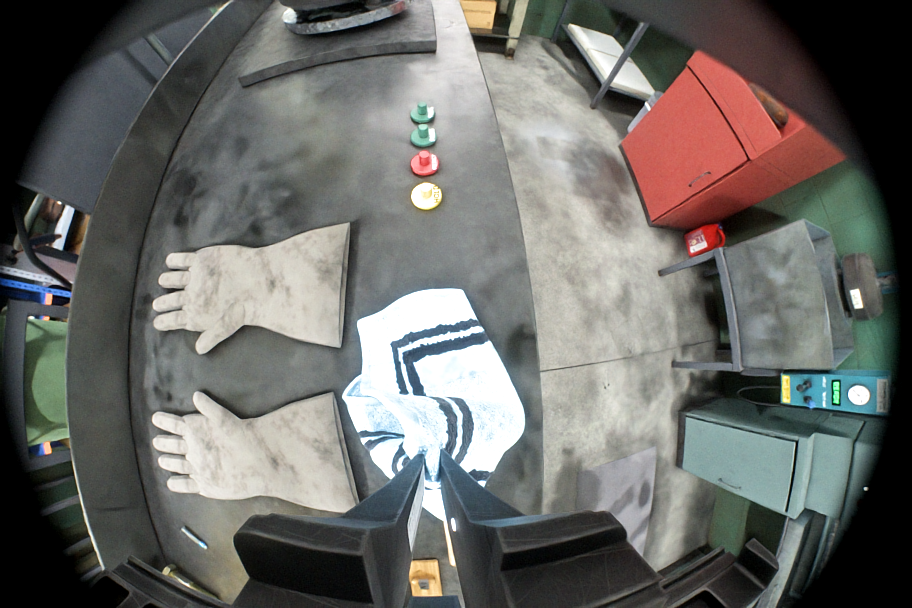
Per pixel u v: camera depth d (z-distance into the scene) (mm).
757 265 618
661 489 1039
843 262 311
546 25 1433
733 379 1077
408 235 272
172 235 259
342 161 283
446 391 213
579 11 1229
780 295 528
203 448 204
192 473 200
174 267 240
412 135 286
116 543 120
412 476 77
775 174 542
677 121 827
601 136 1359
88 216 768
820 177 420
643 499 1020
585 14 1245
